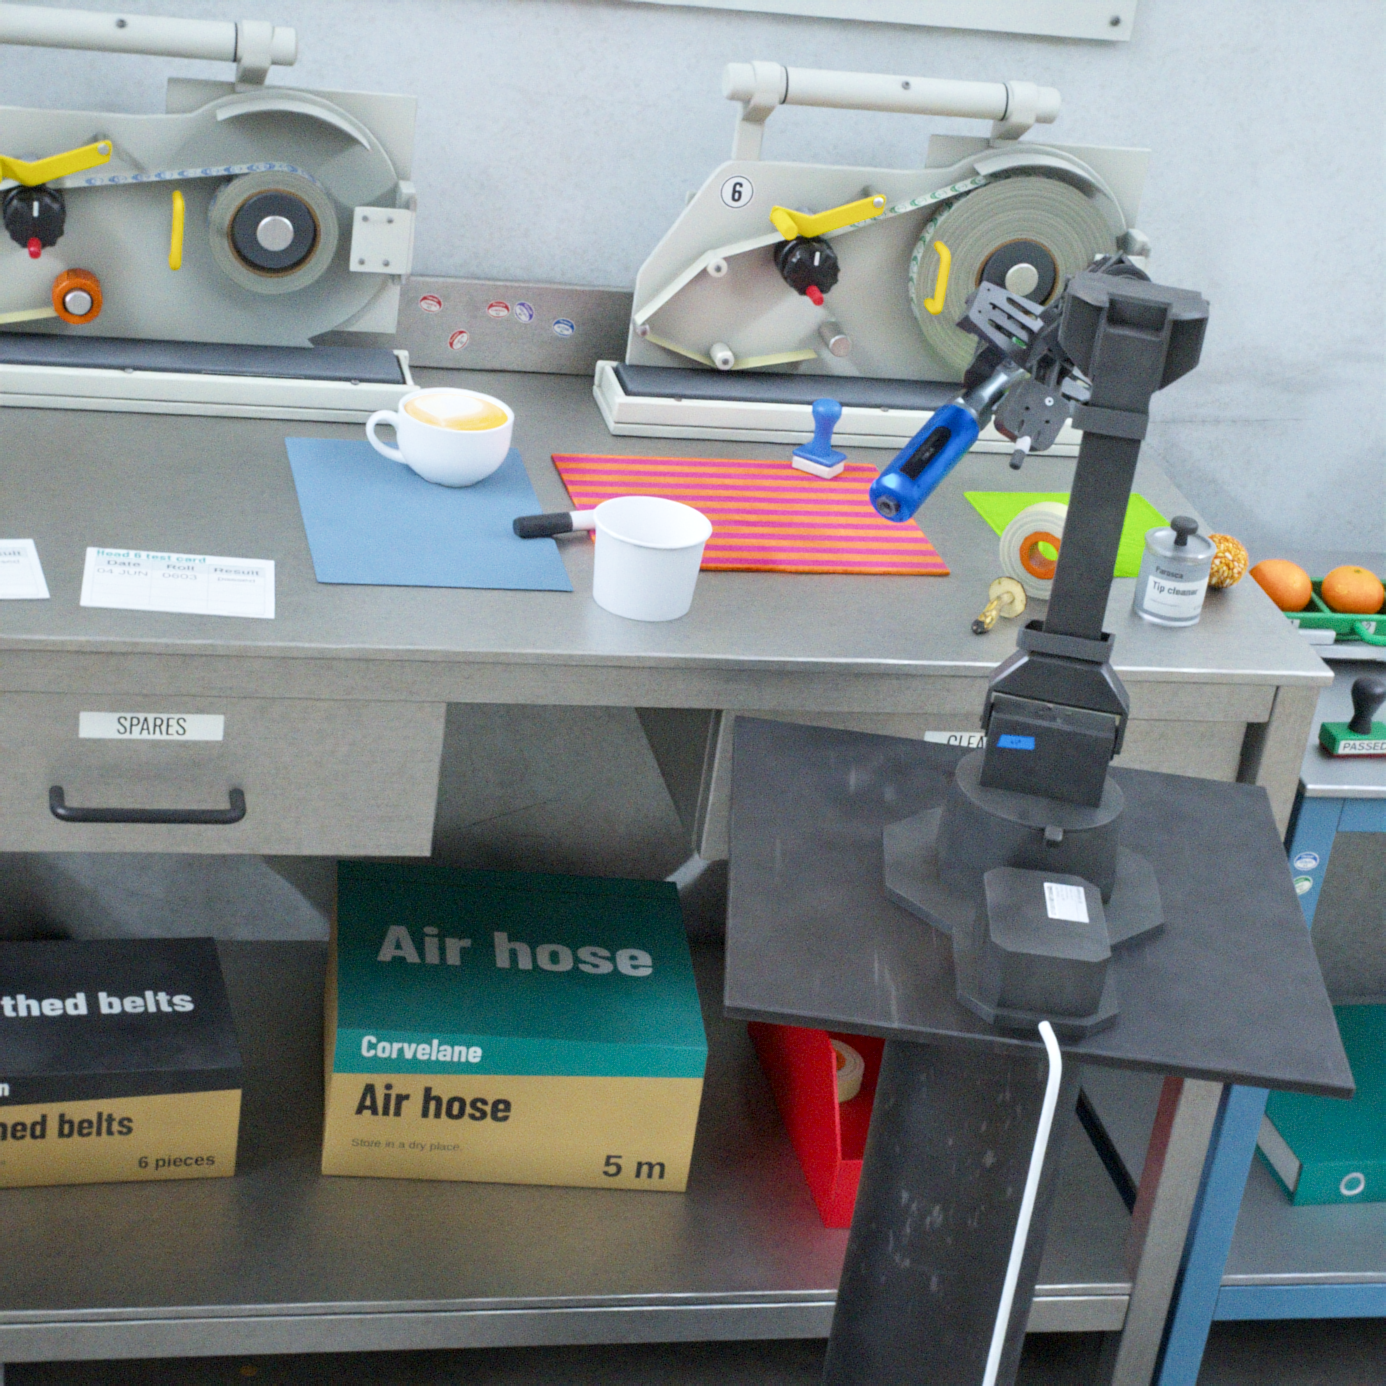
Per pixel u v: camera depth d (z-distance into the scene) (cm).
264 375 274.8
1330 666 292.9
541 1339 273.0
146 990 284.7
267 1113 290.5
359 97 271.9
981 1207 229.1
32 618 233.8
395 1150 282.6
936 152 285.6
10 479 256.1
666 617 248.5
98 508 253.3
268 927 320.1
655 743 271.7
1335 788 270.1
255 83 268.6
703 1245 281.2
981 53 292.9
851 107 278.0
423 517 260.3
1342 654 290.5
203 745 241.7
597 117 287.8
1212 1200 289.6
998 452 292.2
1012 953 206.3
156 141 269.2
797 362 291.5
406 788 247.2
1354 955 351.6
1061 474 289.7
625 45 285.3
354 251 273.3
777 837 227.1
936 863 224.9
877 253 288.2
